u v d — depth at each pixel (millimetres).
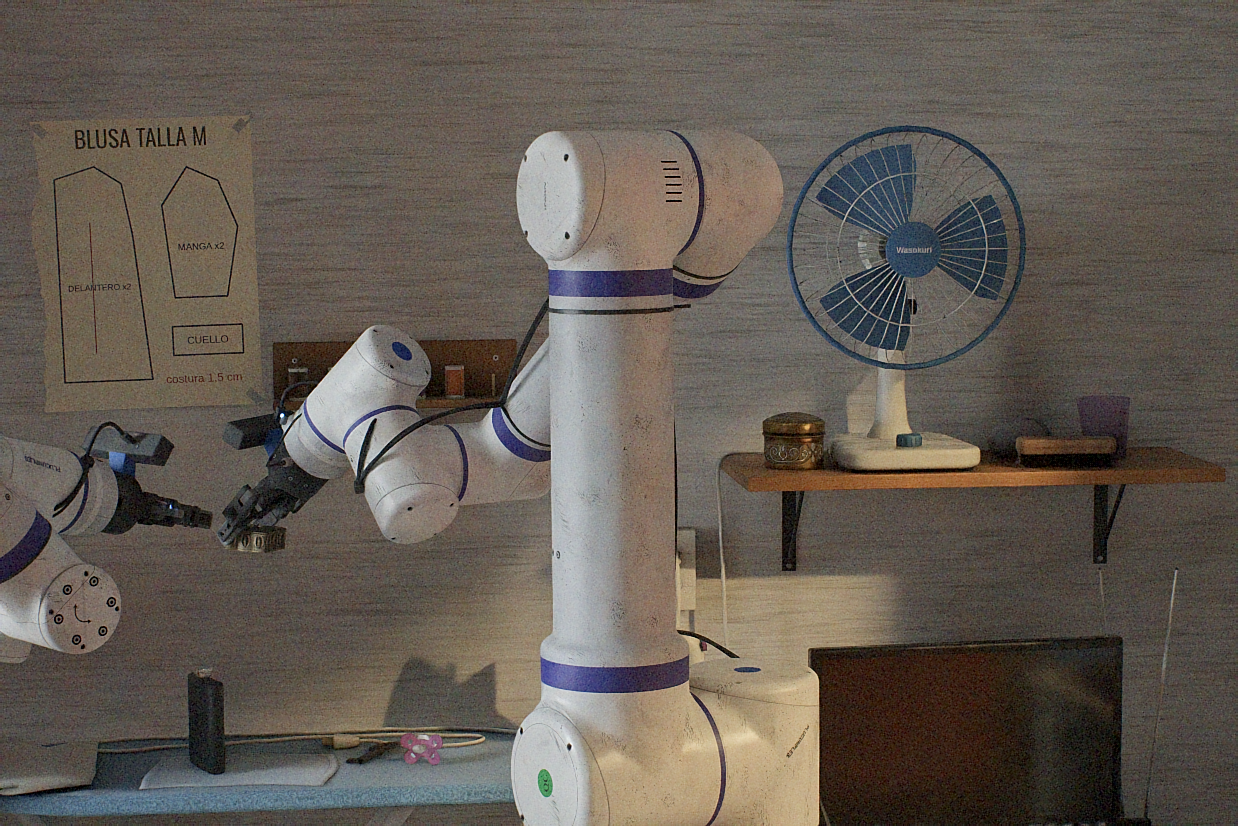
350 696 3683
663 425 2691
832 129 3676
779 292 3692
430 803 3317
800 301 3511
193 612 3646
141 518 3122
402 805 3314
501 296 3648
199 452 3623
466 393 3643
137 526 3624
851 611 3753
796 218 3502
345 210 3611
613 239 2645
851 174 3510
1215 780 3843
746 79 3655
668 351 2694
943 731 3533
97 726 3647
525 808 2752
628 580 2681
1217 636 3819
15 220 3562
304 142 3595
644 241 2655
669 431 2703
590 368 2661
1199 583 3808
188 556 3637
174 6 3556
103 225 3575
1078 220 3730
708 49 3644
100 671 3640
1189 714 3827
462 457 3115
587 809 2658
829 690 3497
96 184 3568
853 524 3740
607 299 2651
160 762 3439
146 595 3636
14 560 2778
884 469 3489
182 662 3651
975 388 3739
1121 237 3740
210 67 3570
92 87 3555
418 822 3714
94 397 3598
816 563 3740
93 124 3559
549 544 3693
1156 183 3737
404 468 3064
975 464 3513
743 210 2723
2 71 3539
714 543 3720
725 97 3654
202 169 3582
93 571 2829
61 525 2997
